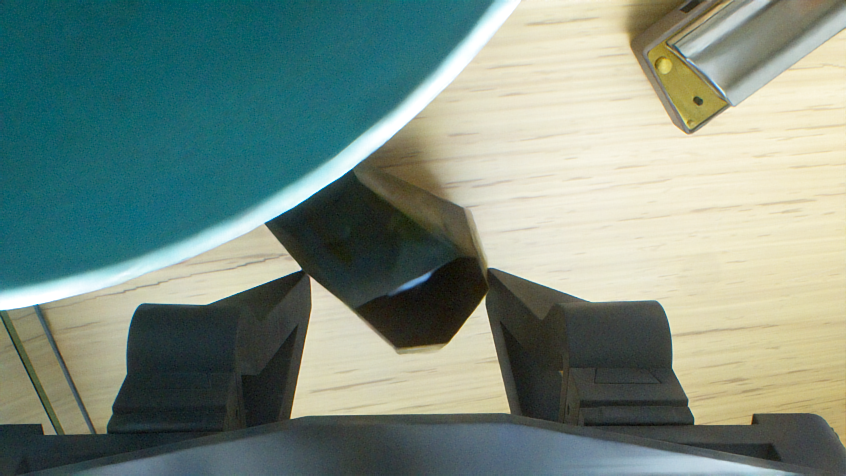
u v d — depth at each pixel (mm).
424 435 144
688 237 289
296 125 139
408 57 131
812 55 264
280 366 228
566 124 259
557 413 224
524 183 266
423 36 131
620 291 294
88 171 150
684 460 149
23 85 165
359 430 142
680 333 308
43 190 147
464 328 288
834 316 319
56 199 145
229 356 178
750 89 246
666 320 185
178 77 162
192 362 177
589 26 246
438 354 291
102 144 155
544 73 250
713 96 250
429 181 260
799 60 244
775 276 304
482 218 269
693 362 316
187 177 142
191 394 171
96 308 257
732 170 279
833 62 267
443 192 262
